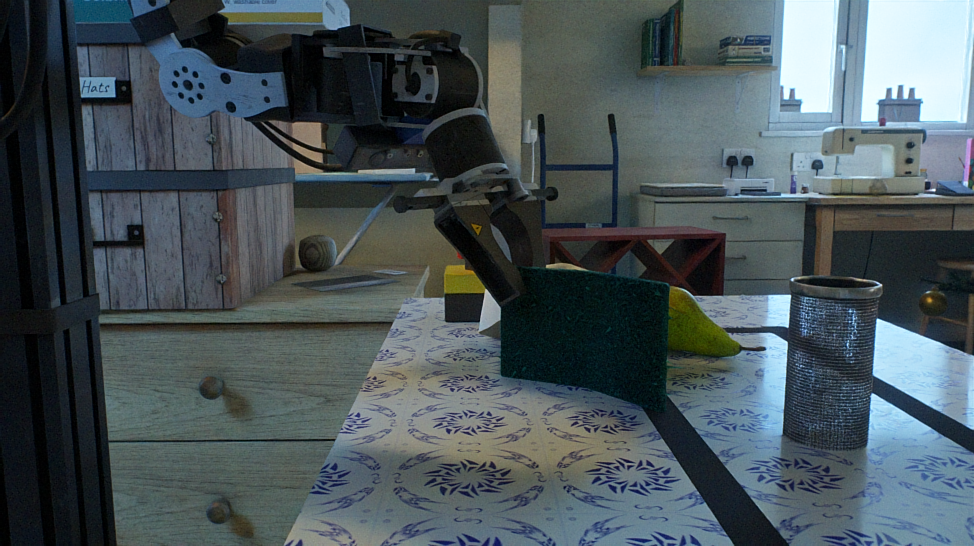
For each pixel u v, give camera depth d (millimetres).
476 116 615
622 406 546
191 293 1059
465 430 498
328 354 1092
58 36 503
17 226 490
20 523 513
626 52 3555
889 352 695
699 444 471
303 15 1013
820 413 459
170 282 1056
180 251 1050
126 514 1124
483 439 482
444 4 2792
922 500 393
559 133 3606
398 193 4040
